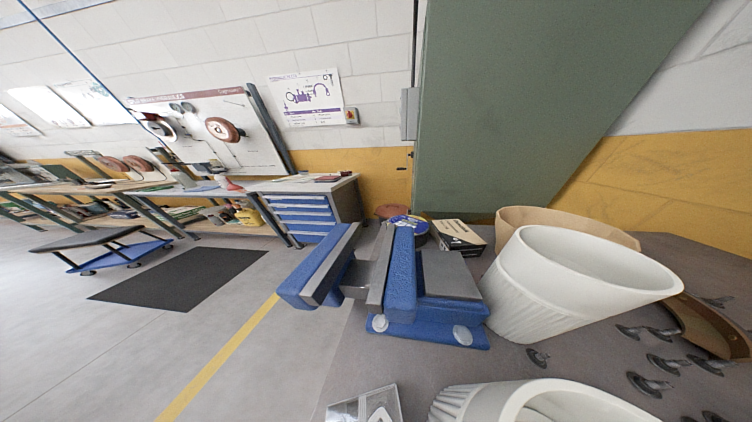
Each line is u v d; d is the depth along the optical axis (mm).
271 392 569
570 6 313
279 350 688
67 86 1253
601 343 161
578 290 93
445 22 348
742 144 275
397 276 125
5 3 972
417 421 119
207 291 993
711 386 131
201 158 1415
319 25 852
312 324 787
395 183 1445
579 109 413
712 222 299
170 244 1539
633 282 104
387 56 896
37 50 1121
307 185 947
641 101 398
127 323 821
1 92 1381
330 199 965
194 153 1389
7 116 1531
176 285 1047
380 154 1283
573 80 380
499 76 393
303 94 1066
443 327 168
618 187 435
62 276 1166
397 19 801
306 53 935
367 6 786
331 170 1447
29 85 1303
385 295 111
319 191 899
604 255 122
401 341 168
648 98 386
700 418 116
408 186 1447
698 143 317
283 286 119
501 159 523
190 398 561
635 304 85
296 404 540
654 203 371
